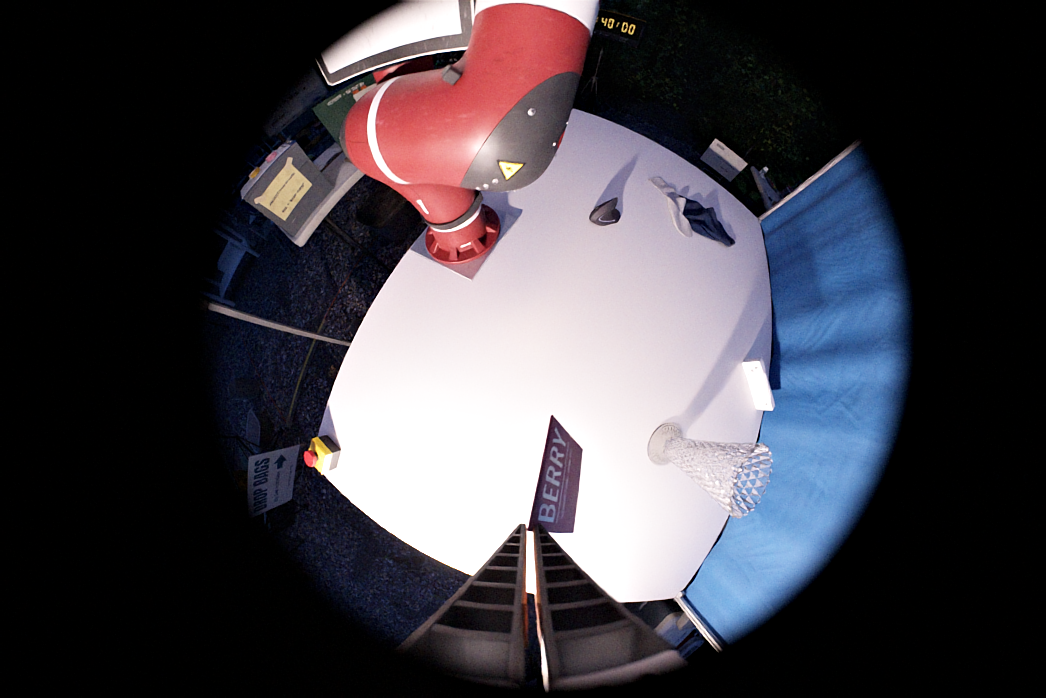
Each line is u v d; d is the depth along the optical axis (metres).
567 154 0.609
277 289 0.953
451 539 0.296
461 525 0.312
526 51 0.066
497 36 0.055
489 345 0.420
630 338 0.465
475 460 0.359
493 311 0.437
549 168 0.574
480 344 0.417
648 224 0.566
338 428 0.313
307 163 0.313
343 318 1.051
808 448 0.268
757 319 0.559
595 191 0.570
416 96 0.085
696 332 0.498
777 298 0.580
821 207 0.358
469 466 0.353
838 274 0.300
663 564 0.323
